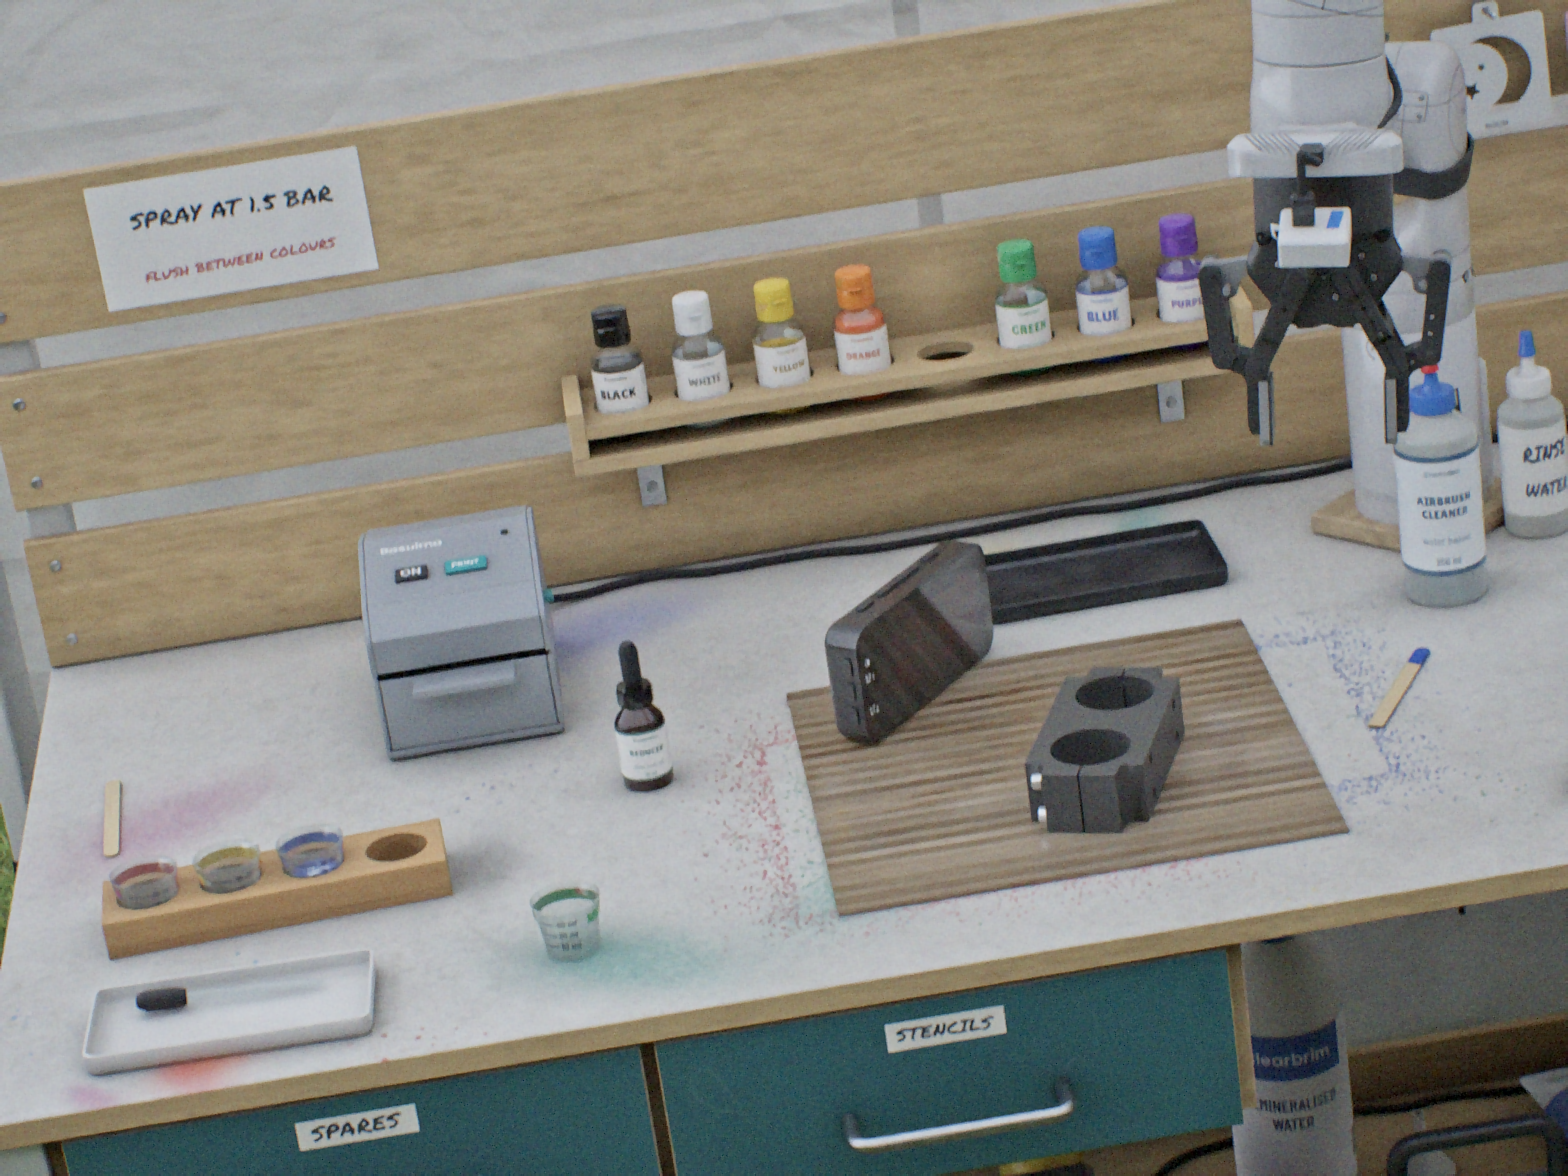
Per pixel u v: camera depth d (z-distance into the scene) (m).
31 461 2.840
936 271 2.850
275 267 2.802
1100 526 2.886
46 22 2.937
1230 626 2.695
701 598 2.865
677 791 2.587
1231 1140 3.149
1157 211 2.849
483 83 2.985
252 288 2.806
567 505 2.892
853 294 2.797
